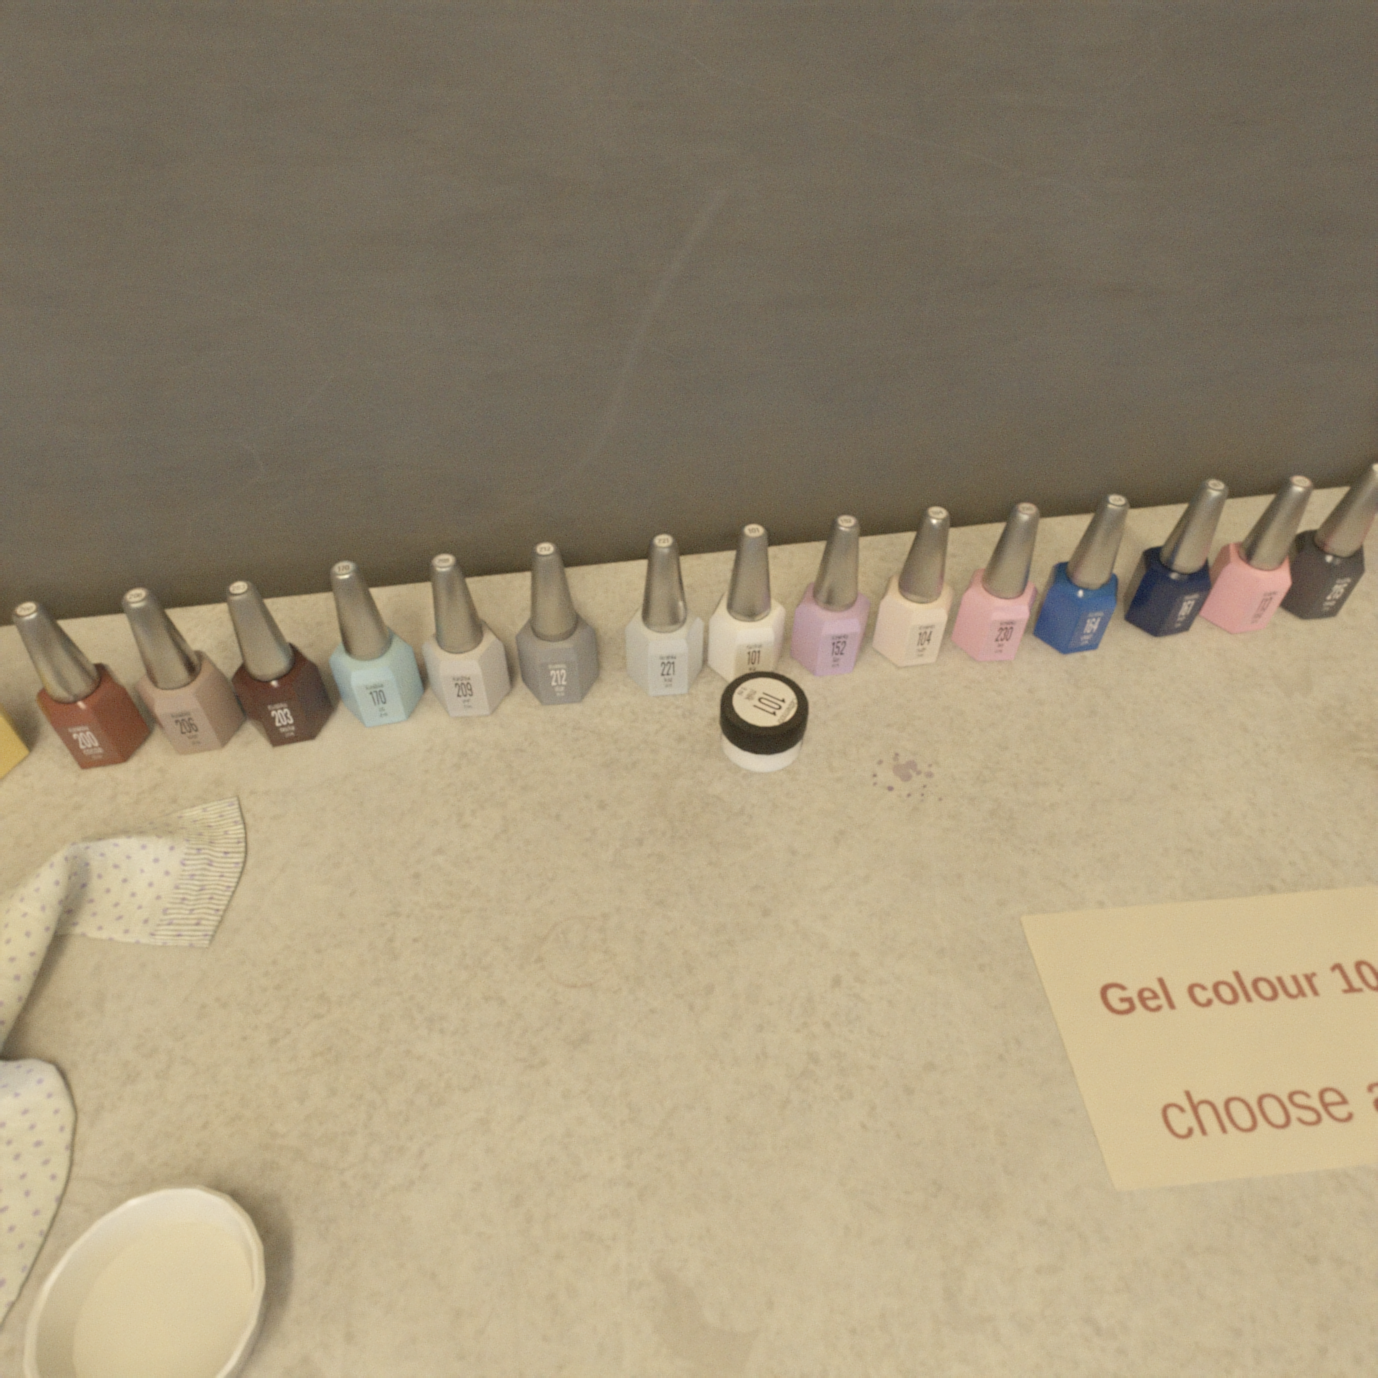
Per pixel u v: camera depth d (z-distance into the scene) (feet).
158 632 1.344
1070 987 1.253
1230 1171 1.113
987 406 1.711
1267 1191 1.102
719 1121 1.145
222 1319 0.990
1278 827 1.416
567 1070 1.181
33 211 1.257
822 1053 1.197
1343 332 1.722
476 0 1.175
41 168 1.225
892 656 1.603
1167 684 1.591
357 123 1.247
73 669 1.360
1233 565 1.606
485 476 1.645
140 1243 1.034
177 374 1.438
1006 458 1.799
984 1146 1.130
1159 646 1.646
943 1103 1.161
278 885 1.338
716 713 1.542
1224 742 1.515
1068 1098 1.166
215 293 1.365
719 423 1.647
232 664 1.597
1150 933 1.303
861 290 1.519
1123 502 1.467
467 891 1.335
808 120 1.332
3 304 1.331
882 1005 1.237
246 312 1.391
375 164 1.283
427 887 1.338
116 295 1.346
